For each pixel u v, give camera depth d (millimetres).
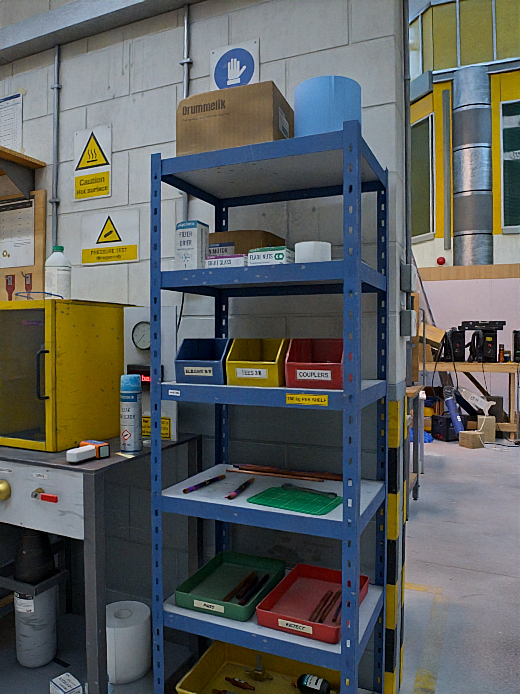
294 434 1820
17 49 2259
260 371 1414
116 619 1767
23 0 2336
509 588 2600
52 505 1460
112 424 1842
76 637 1986
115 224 2119
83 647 1920
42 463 1468
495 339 6569
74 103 2211
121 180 2110
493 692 1814
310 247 1353
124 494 2120
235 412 1912
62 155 2238
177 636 2025
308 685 1627
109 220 2132
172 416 1785
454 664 1986
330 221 1760
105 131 2137
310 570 1697
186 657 1868
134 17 2044
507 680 1878
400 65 1763
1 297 2369
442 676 1915
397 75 1701
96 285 2166
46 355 1593
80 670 1781
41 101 2290
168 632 2042
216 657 1762
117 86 2117
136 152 2080
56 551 2111
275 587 1546
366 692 1660
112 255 2127
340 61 1738
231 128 1464
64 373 1631
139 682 1722
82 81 2192
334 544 1764
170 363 1786
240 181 1662
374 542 1709
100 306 1783
